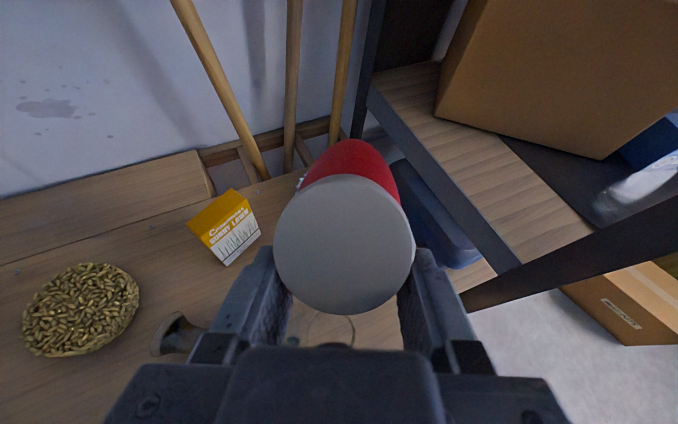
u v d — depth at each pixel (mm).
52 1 302
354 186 89
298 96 562
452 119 464
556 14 312
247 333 76
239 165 647
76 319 326
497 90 402
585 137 422
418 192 615
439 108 454
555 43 335
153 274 397
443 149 434
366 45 471
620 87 353
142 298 379
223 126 537
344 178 93
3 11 292
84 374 329
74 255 401
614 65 335
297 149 594
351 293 96
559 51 340
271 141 599
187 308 377
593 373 1170
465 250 550
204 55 342
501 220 372
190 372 60
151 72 403
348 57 451
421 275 94
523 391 56
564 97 383
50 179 465
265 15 411
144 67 394
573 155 453
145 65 392
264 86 507
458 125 468
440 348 72
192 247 423
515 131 448
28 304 329
